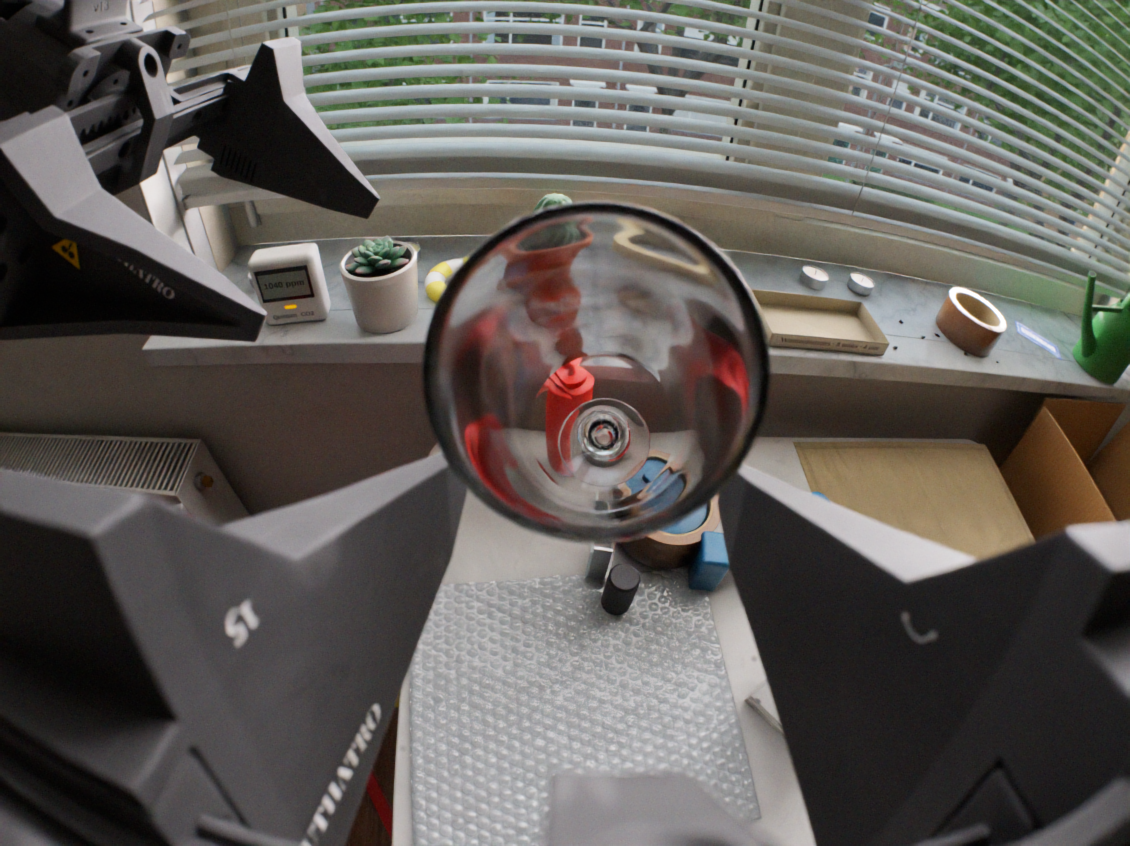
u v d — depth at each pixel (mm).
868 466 623
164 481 599
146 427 676
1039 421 607
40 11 77
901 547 58
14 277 85
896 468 625
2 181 64
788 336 560
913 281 735
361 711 63
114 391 614
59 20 80
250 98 158
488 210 653
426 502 82
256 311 117
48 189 72
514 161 506
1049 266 595
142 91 107
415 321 550
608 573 481
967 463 641
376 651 67
